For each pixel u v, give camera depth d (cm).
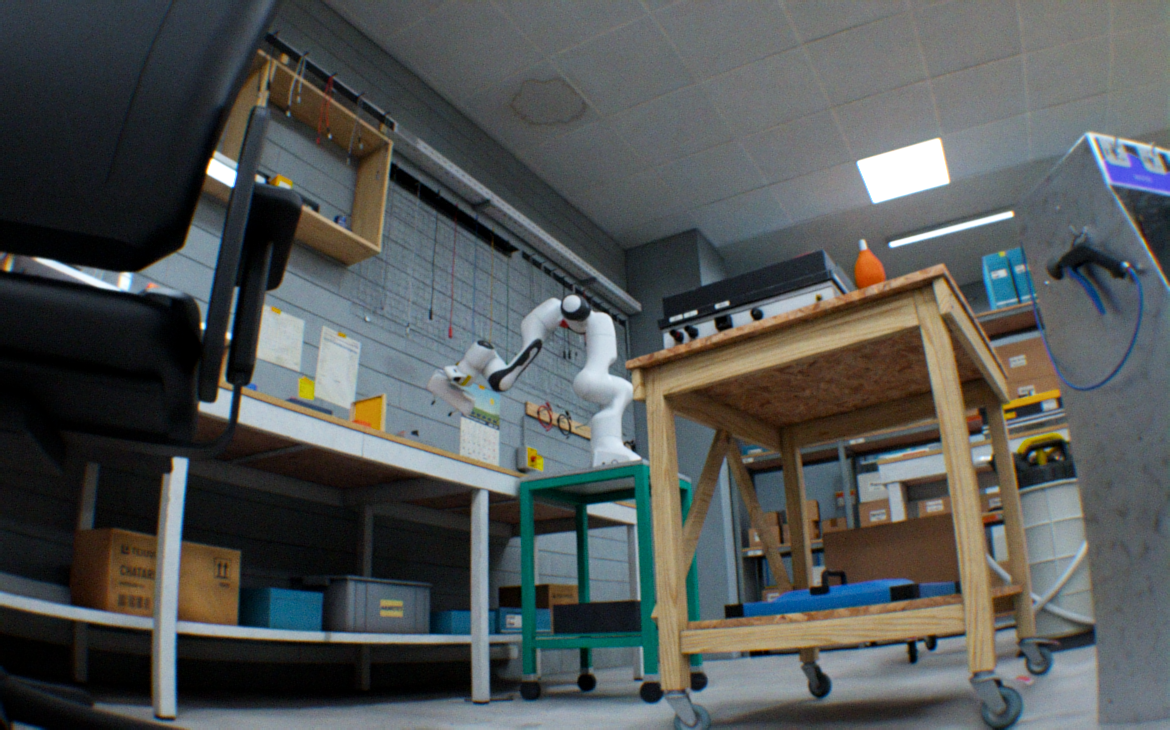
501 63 369.5
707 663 403.2
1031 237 104.9
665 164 459.2
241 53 62.9
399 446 207.4
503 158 435.2
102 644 171.5
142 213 56.2
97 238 55.3
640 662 301.7
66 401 62.4
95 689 150.6
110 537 145.1
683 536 158.7
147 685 183.7
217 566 168.4
